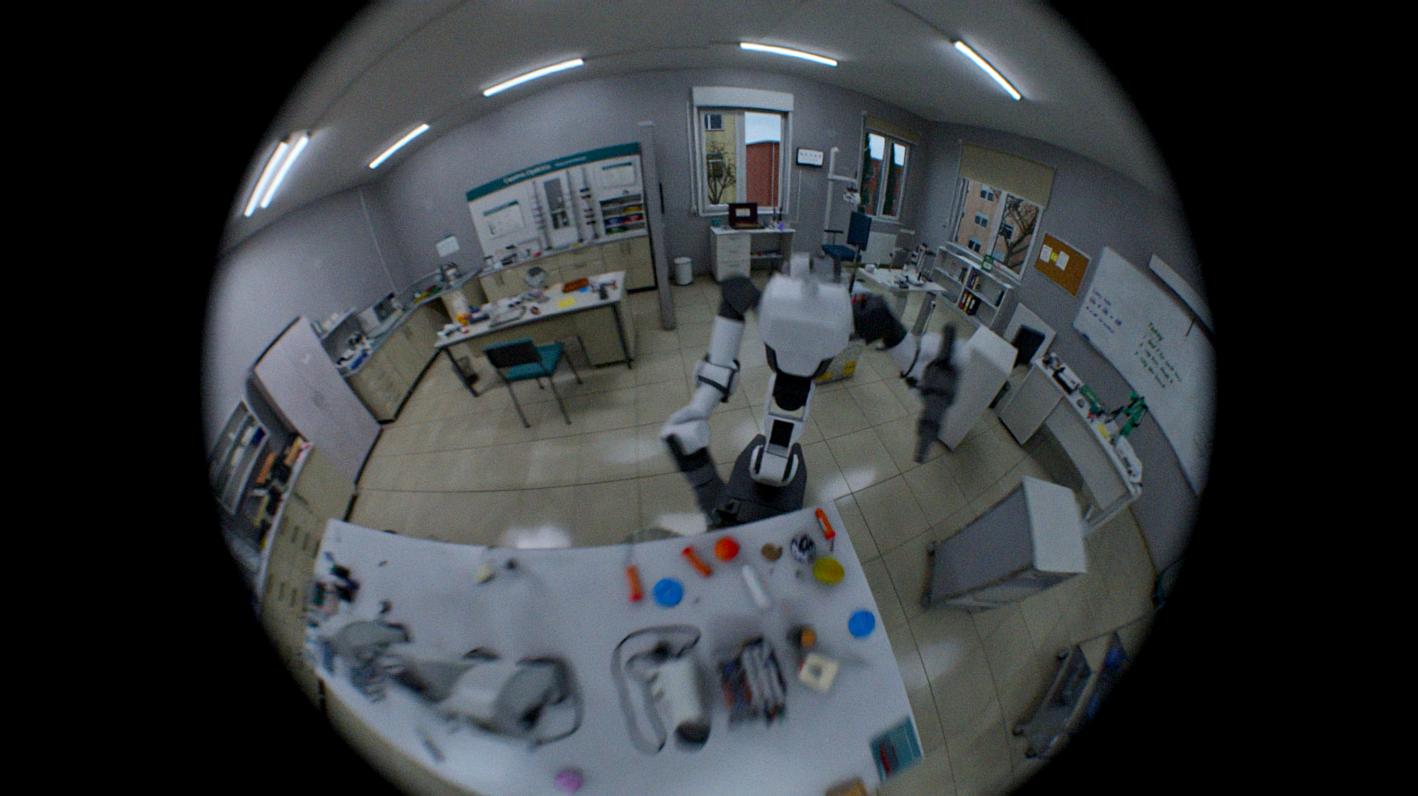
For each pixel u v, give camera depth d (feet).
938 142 9.001
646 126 5.690
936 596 3.072
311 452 2.728
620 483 5.874
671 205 11.463
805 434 6.643
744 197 12.015
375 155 3.413
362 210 5.026
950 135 8.004
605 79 6.902
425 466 5.841
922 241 13.303
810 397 3.319
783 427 3.606
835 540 2.578
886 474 5.596
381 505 4.530
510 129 7.170
